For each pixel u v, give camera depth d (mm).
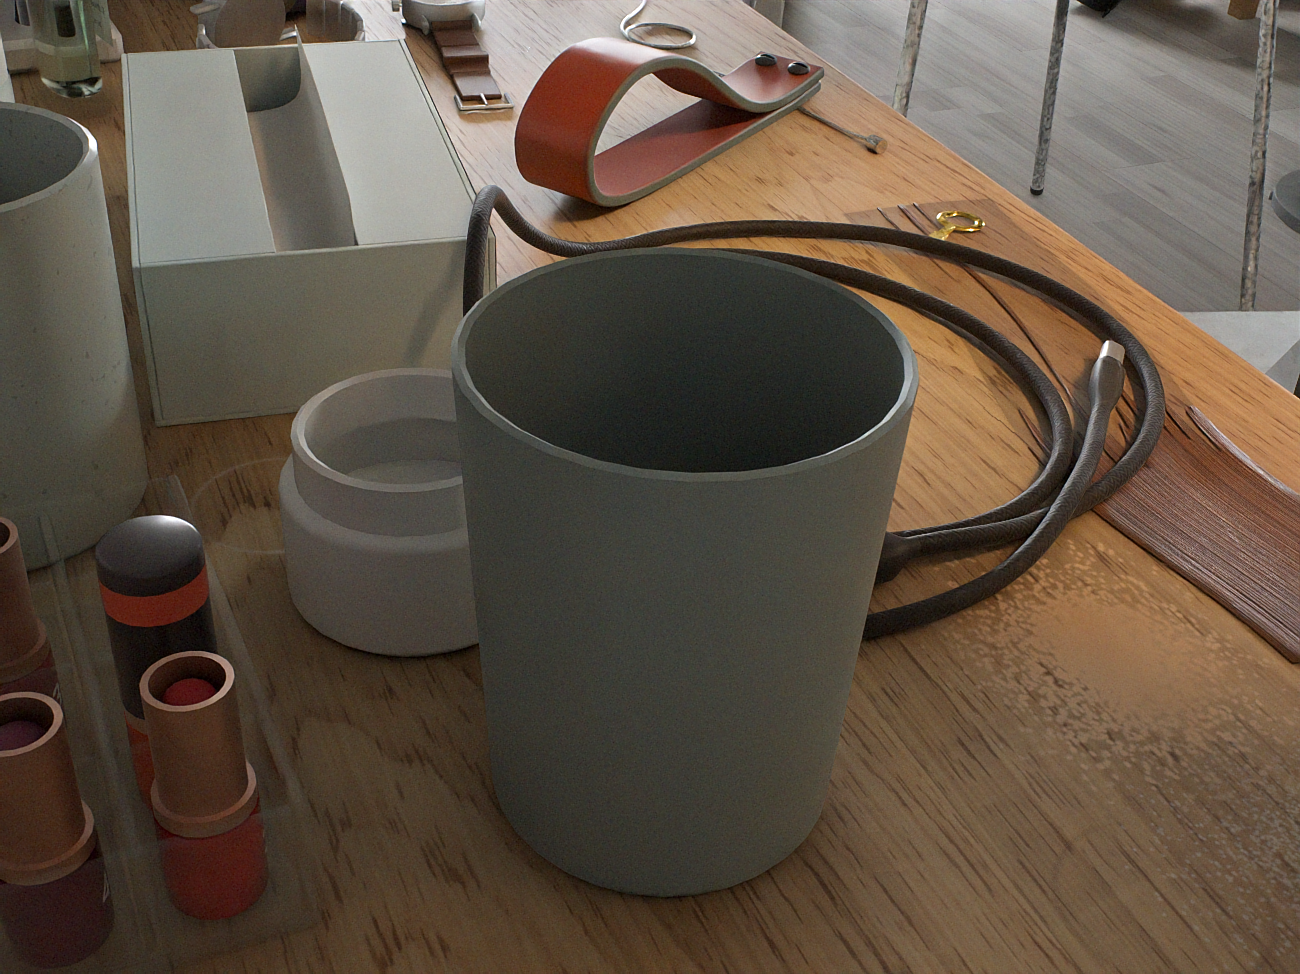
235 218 458
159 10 751
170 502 430
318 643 385
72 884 292
